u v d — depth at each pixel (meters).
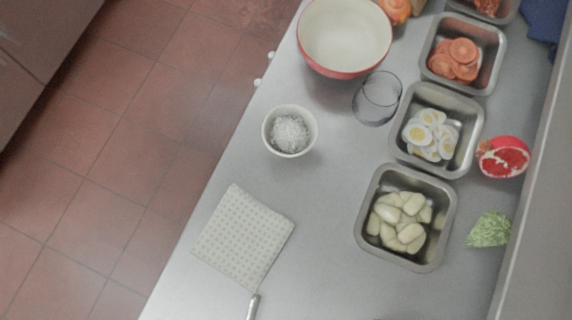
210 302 0.733
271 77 0.873
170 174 1.638
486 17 0.839
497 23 0.834
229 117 1.713
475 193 0.789
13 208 1.603
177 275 0.748
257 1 1.896
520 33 0.901
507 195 0.787
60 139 1.692
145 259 1.535
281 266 0.751
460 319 0.718
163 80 1.772
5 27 1.267
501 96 0.853
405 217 0.751
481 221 0.767
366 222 0.764
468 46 0.857
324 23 0.880
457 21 0.844
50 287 1.507
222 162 0.815
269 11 1.877
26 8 1.382
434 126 0.806
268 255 0.743
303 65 0.881
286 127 0.793
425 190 0.761
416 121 0.812
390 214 0.732
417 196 0.745
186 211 1.591
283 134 0.789
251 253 0.749
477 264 0.747
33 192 1.622
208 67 1.789
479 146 0.751
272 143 0.790
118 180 1.634
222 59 1.801
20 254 1.546
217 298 0.735
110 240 1.559
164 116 1.719
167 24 1.863
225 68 1.786
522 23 0.910
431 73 0.799
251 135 0.832
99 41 1.841
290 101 0.855
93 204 1.604
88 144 1.684
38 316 1.474
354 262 0.751
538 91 0.856
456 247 0.757
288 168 0.810
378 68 0.877
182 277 0.747
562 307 0.554
